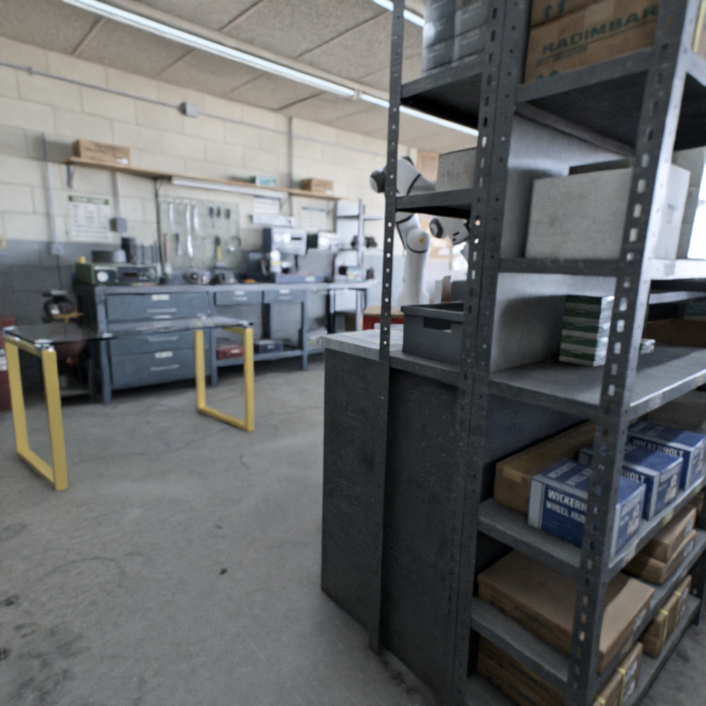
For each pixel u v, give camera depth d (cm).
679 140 130.5
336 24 312.5
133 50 364.7
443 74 104.2
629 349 81.8
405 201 116.0
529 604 110.8
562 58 90.9
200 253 471.7
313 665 140.2
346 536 155.8
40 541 196.7
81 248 406.9
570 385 100.0
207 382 439.5
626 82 89.4
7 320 348.1
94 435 307.9
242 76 406.0
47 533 202.2
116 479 249.6
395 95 114.4
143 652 143.9
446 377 112.4
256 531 205.3
